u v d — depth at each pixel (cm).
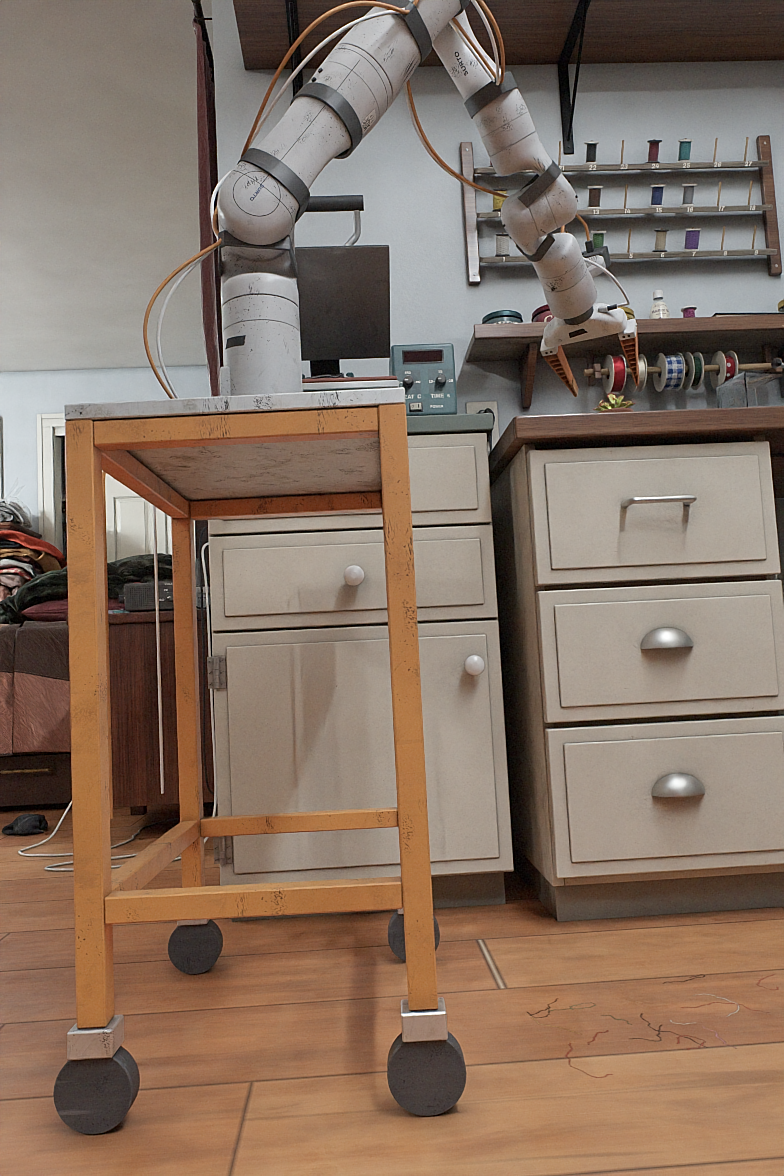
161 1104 81.0
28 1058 92.5
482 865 136.4
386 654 138.2
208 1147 73.2
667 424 131.0
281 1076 85.4
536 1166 68.0
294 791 135.7
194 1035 96.2
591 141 195.0
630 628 129.8
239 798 135.2
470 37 116.4
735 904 132.2
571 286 129.9
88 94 304.2
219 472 105.5
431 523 140.8
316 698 137.1
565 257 126.4
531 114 202.4
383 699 137.5
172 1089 83.9
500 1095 79.5
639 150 202.9
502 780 137.7
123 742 211.4
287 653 137.5
